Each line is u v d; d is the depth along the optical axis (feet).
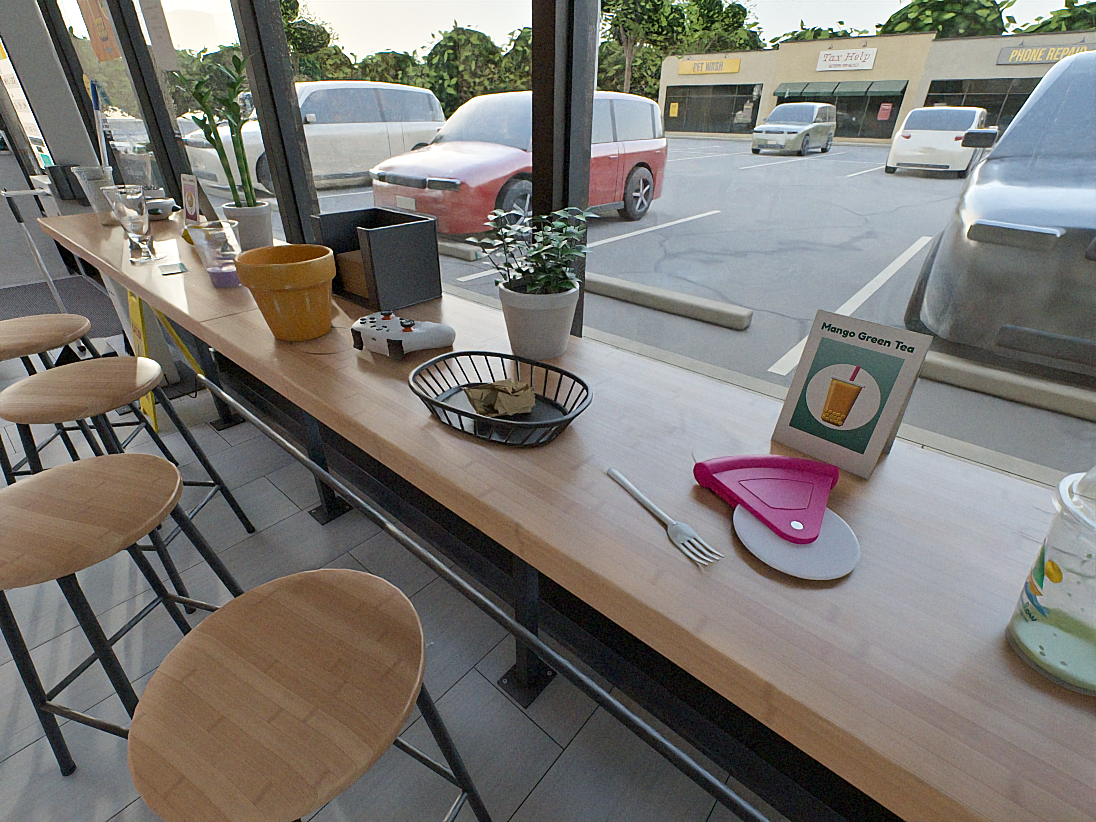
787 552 1.412
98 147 9.097
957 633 1.230
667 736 3.900
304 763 1.775
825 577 1.344
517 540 1.559
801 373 1.845
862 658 1.170
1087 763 0.985
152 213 5.448
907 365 1.621
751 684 1.139
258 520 5.894
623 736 3.896
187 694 1.978
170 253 4.344
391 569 5.287
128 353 9.598
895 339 1.634
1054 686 1.118
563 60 2.679
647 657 3.893
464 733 3.901
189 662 2.093
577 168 3.003
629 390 2.290
